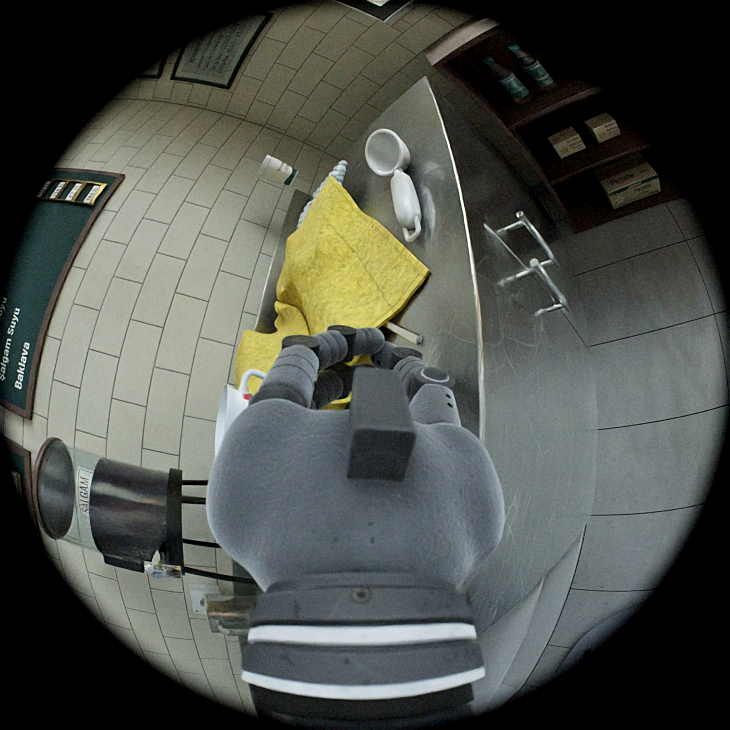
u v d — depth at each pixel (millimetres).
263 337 572
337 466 69
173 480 352
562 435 379
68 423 380
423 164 330
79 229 402
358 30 400
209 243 673
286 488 67
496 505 78
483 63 451
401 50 480
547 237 601
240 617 361
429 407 140
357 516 59
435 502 66
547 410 340
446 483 74
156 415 537
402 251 318
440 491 70
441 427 101
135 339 528
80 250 424
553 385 372
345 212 457
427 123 345
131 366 515
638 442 566
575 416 450
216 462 82
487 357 213
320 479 67
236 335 694
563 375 420
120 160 476
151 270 566
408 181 313
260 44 417
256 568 57
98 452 422
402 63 538
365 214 434
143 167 536
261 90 641
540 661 448
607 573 475
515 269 354
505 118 544
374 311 328
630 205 607
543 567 308
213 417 623
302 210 846
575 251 873
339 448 74
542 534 302
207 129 679
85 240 433
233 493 69
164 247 591
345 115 799
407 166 346
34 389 313
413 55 496
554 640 475
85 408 420
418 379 170
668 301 515
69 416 385
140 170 531
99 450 425
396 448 62
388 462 64
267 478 72
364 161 528
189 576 475
